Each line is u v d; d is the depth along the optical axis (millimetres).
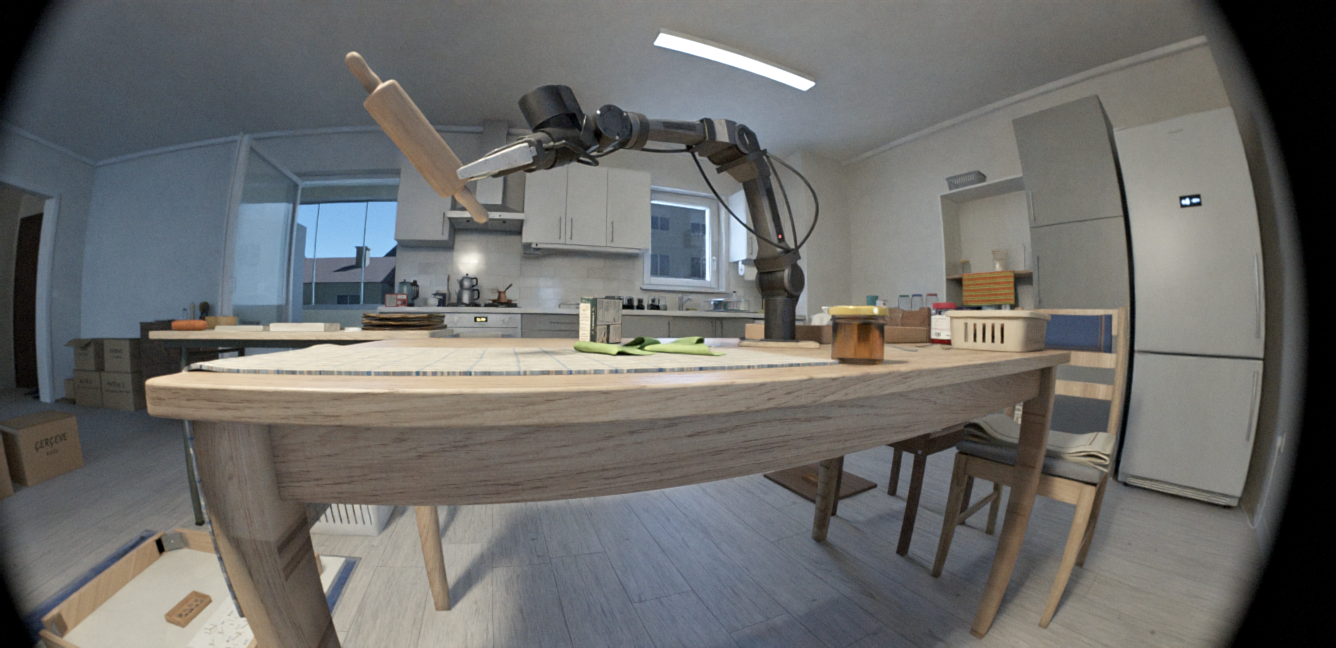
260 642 195
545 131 469
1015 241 2115
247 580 196
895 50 1859
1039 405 599
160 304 2282
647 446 317
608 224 3336
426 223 2874
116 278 2038
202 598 576
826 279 3705
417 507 852
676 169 3869
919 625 739
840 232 3760
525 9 1788
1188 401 742
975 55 1651
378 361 322
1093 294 1301
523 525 1424
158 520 820
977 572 883
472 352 457
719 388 278
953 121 2443
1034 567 803
